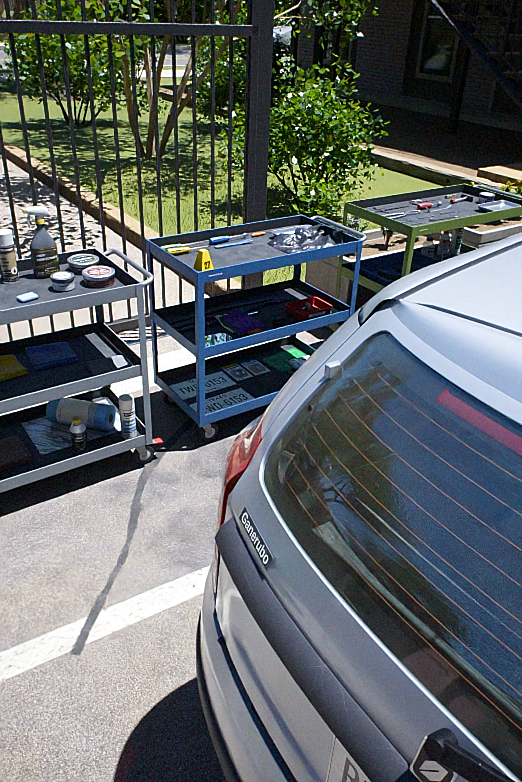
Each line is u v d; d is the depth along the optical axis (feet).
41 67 9.614
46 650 6.742
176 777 5.697
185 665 6.655
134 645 6.835
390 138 29.475
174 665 6.650
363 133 18.080
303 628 2.953
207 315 10.317
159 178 11.452
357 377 4.946
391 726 2.504
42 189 22.318
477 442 4.131
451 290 3.427
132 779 5.668
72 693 6.340
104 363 8.740
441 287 3.495
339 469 4.257
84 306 7.694
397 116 35.452
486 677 2.699
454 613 3.000
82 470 9.301
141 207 11.505
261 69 11.795
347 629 2.729
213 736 4.052
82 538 8.144
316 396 3.532
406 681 2.471
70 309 7.610
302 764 3.201
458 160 25.799
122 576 7.638
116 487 9.010
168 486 9.072
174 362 12.150
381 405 4.854
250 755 3.566
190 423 10.434
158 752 5.879
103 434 9.335
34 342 9.149
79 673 6.529
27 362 8.788
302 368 3.920
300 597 2.989
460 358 2.902
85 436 8.835
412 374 3.080
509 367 2.706
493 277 3.490
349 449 4.193
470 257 3.913
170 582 7.589
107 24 9.809
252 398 10.337
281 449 3.518
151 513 8.586
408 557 3.320
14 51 9.325
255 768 3.520
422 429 4.454
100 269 8.366
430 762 2.348
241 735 3.655
